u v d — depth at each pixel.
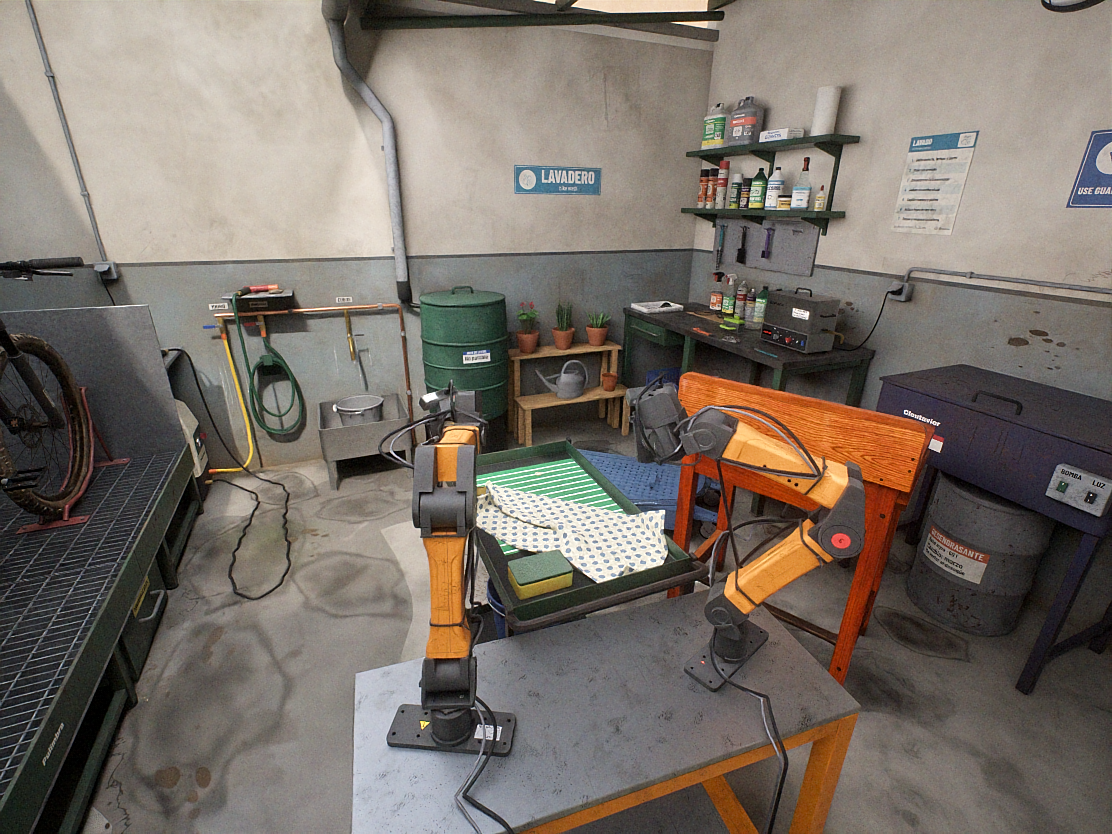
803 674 0.979
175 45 2.535
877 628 2.145
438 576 0.797
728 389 1.680
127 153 2.601
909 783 1.571
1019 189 2.139
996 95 2.167
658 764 0.819
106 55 2.455
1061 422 1.738
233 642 2.040
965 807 1.510
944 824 1.467
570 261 3.703
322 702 1.801
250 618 2.158
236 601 2.248
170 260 2.815
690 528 2.003
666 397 0.883
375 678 0.961
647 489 2.808
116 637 1.696
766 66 3.201
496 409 3.289
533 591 1.162
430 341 3.083
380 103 2.875
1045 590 2.246
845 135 2.670
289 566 2.452
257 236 2.930
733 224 3.611
